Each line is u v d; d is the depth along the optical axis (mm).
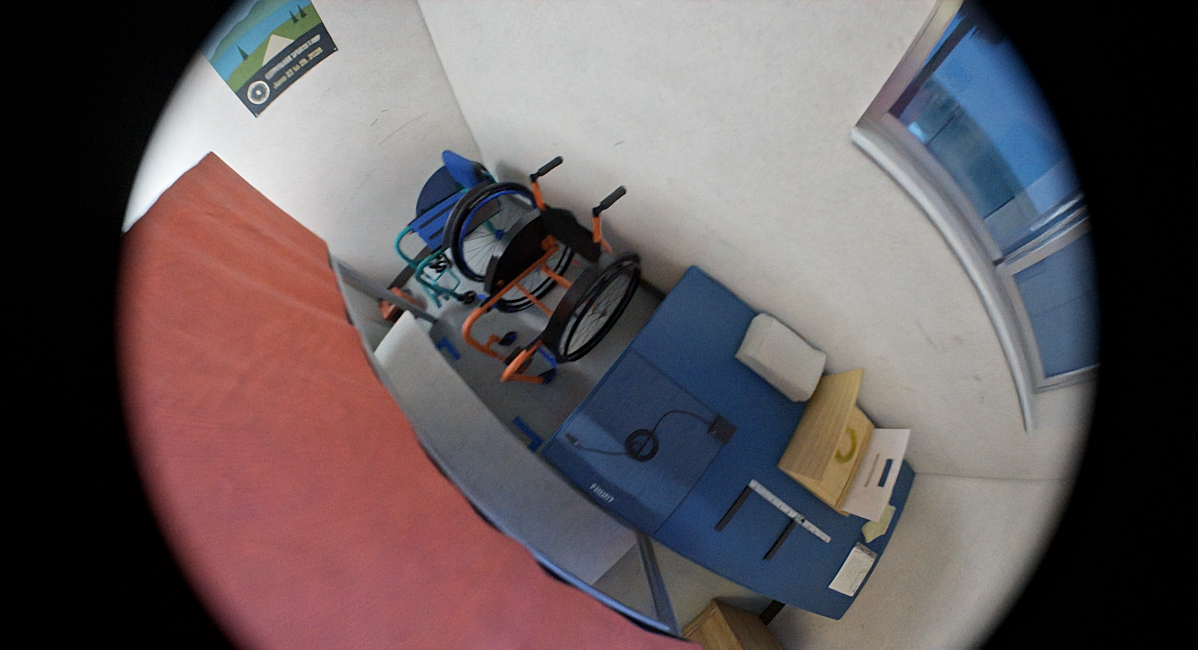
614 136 655
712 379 755
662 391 740
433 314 1356
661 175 681
